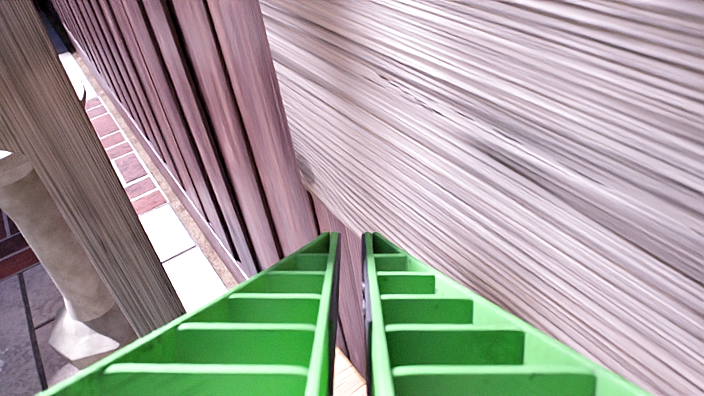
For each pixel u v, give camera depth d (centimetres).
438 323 11.0
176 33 84.6
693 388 11.5
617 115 10.1
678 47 8.6
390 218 20.9
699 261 10.0
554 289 14.2
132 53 135.1
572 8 9.9
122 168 209.8
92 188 58.6
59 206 57.5
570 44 10.3
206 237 167.8
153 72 115.8
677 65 8.7
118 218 62.1
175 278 158.3
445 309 10.9
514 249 14.9
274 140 63.9
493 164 14.0
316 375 7.6
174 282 157.0
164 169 183.9
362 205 22.8
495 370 7.8
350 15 16.7
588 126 10.8
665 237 10.4
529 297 15.3
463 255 17.4
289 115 25.4
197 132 102.6
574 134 11.2
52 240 121.8
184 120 113.7
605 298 12.7
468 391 7.8
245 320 10.9
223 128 84.6
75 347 134.5
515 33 11.4
